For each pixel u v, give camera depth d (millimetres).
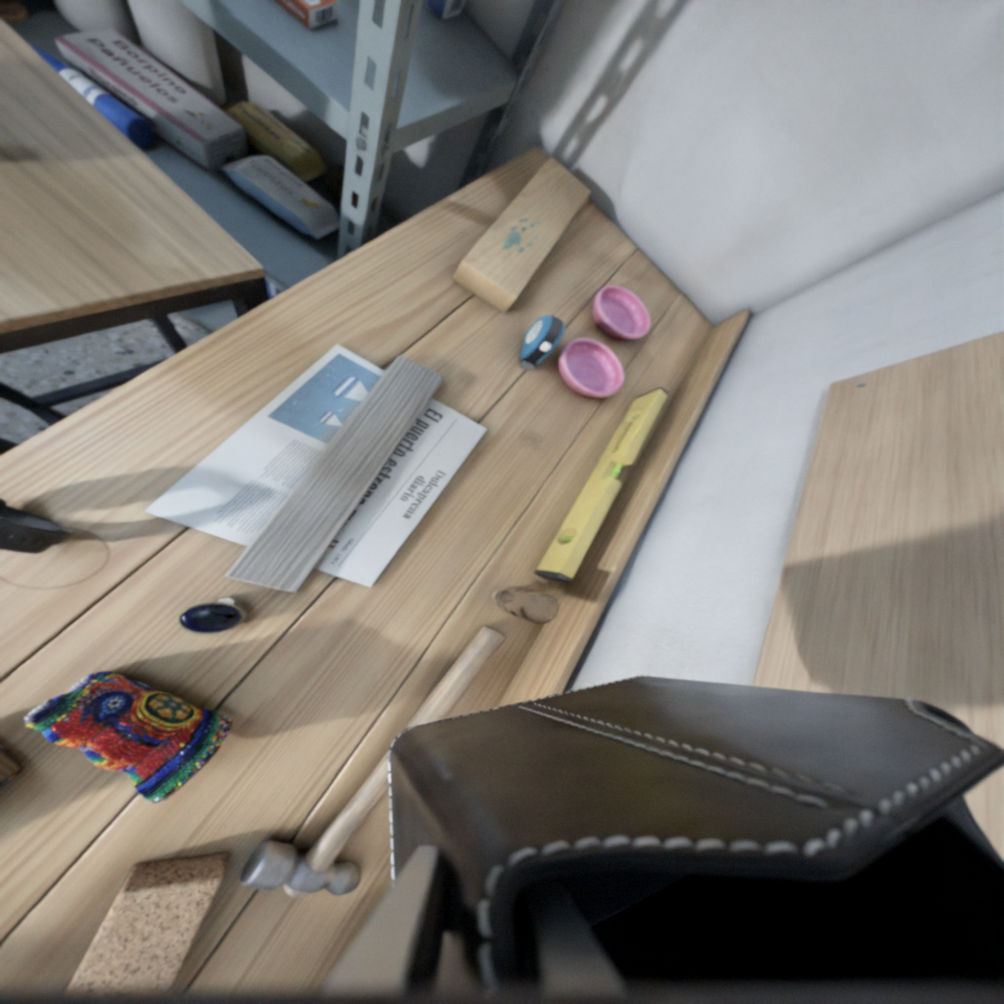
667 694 122
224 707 307
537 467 504
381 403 399
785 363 546
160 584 302
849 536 289
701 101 514
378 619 375
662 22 466
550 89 563
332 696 345
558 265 596
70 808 259
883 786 51
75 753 265
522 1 495
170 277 343
